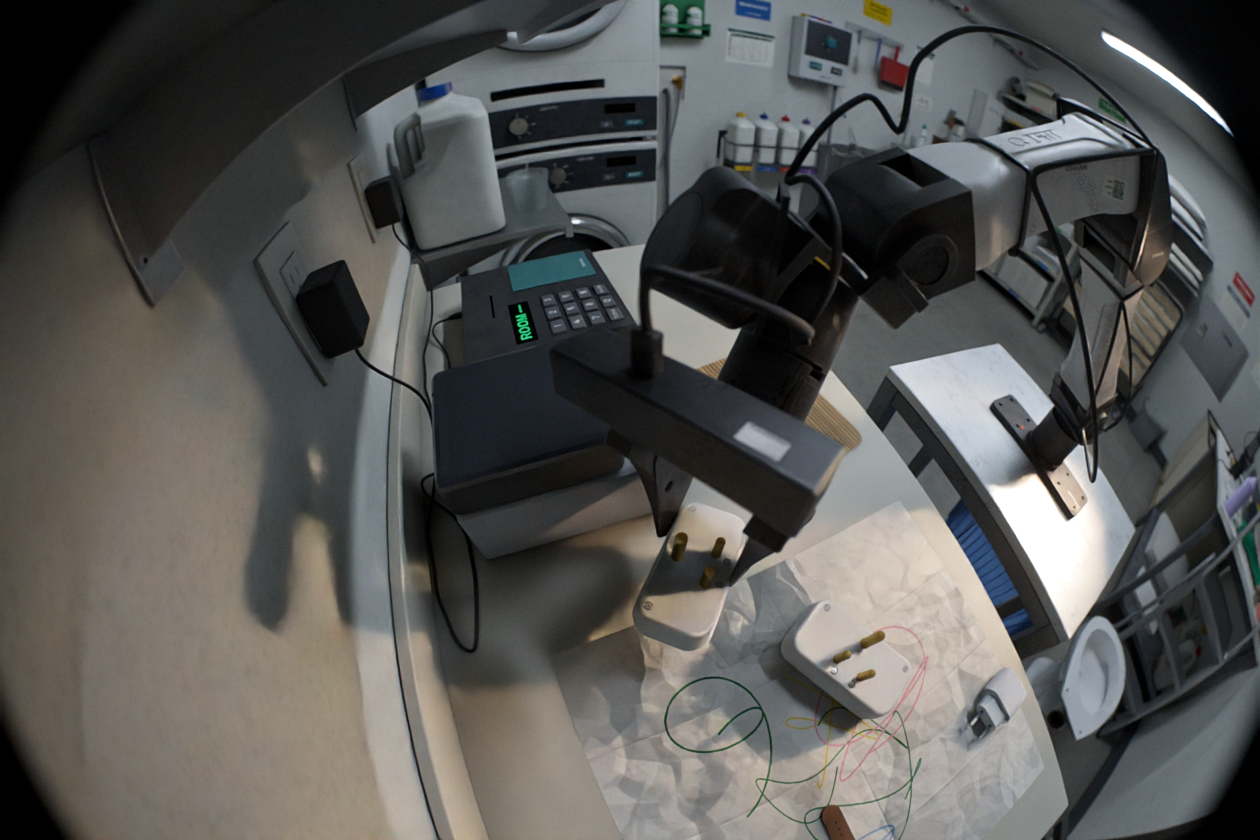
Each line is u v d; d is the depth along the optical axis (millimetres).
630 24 770
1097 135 76
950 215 134
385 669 236
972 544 1202
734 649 317
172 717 60
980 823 185
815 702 285
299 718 131
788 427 142
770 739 270
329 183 282
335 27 59
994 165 118
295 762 112
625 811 241
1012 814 178
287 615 156
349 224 339
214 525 120
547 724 282
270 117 73
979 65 1371
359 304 262
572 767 262
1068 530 325
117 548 61
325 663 172
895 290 163
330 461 251
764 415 146
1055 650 998
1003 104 1542
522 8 197
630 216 1335
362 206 372
